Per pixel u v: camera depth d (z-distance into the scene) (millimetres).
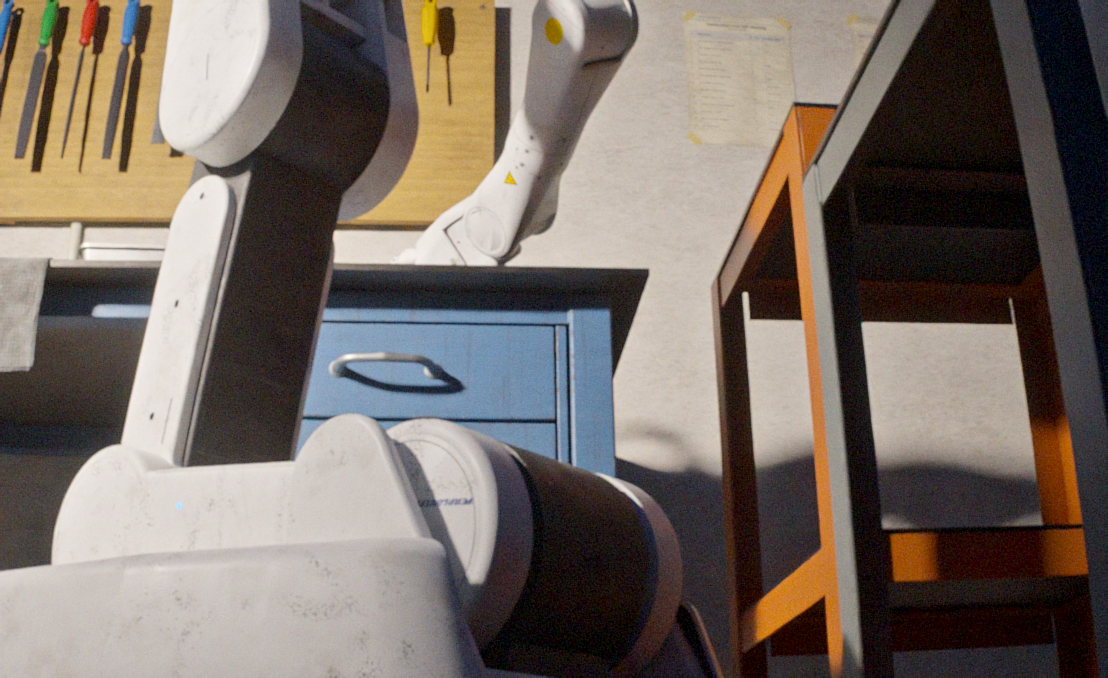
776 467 2188
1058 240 629
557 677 819
